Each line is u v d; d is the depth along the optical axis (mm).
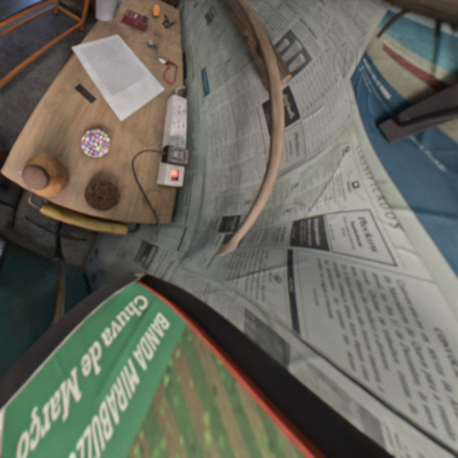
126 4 867
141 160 341
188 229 177
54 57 1279
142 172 318
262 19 331
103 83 465
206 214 183
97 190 231
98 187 238
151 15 888
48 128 312
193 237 141
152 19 859
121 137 369
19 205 407
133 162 312
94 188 232
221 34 512
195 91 523
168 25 861
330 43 112
